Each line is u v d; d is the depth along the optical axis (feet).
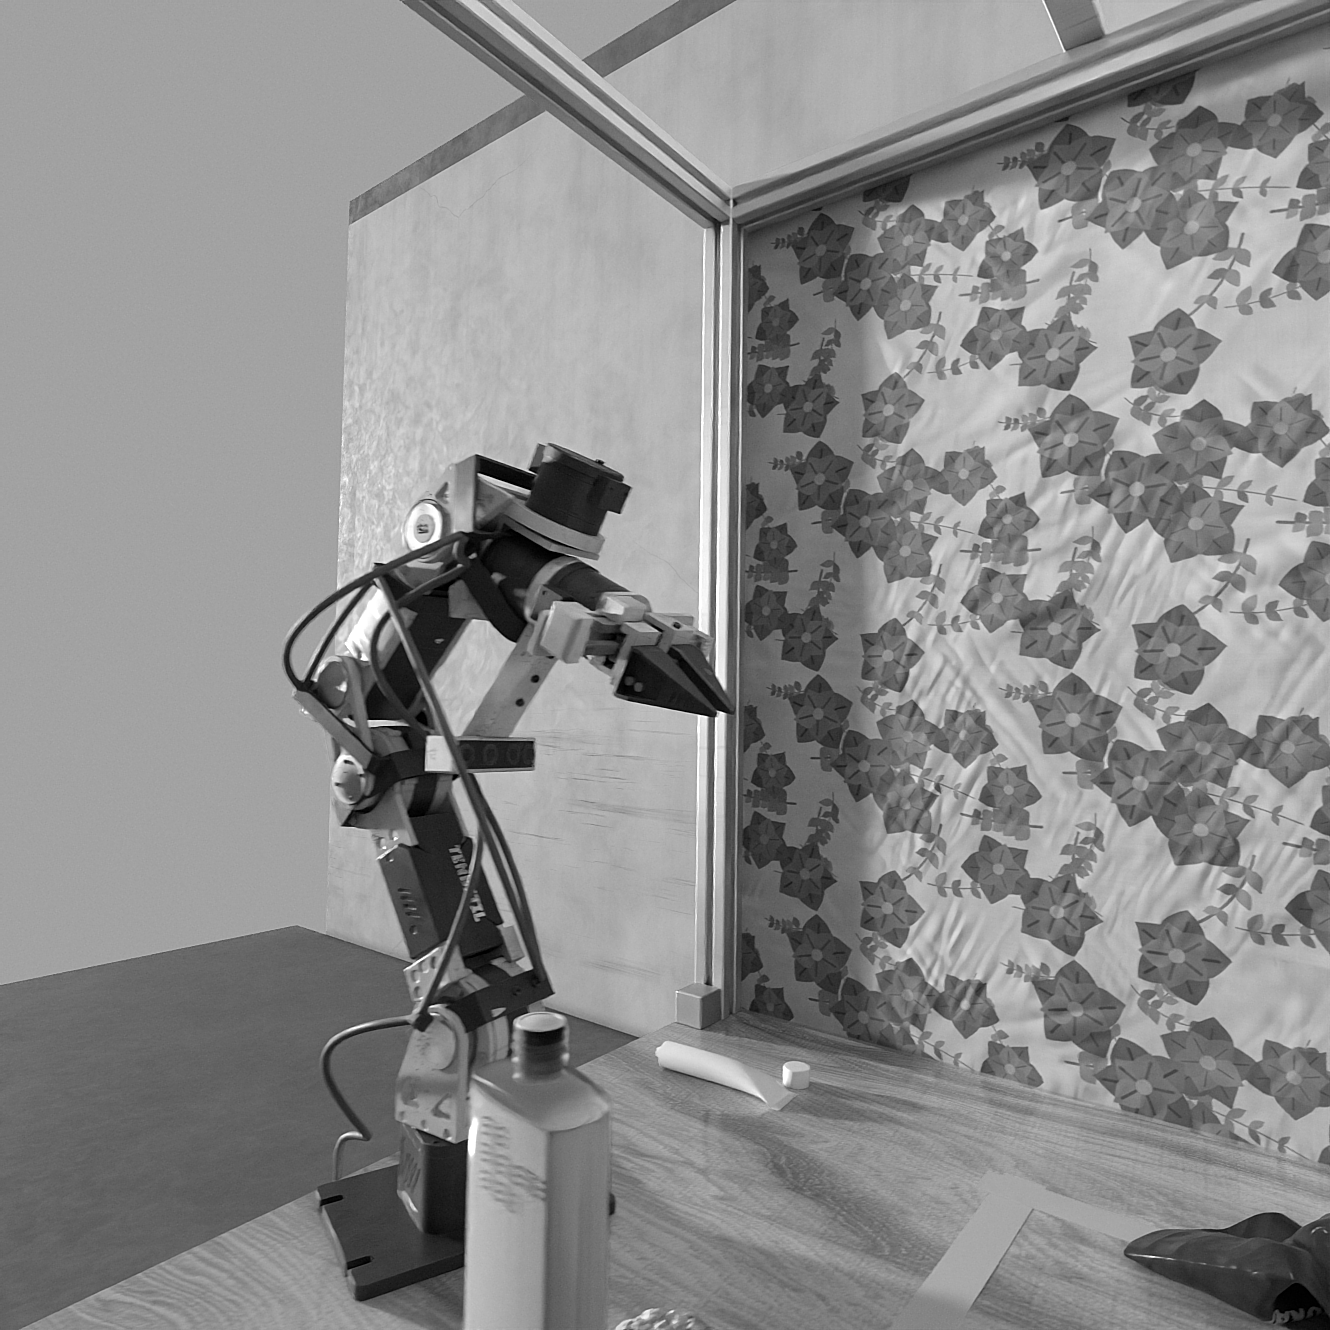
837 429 3.247
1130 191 2.680
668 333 9.754
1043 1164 2.285
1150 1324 1.700
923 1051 2.943
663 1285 1.793
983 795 2.863
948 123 2.907
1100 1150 2.361
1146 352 2.633
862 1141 2.392
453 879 2.122
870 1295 1.772
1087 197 2.755
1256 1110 2.381
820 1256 1.894
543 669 2.012
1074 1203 2.107
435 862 2.109
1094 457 2.707
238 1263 1.844
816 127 8.689
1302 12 2.395
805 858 3.244
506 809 11.041
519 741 2.111
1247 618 2.447
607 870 9.942
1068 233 2.784
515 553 1.971
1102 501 2.687
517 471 2.066
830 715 3.210
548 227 11.064
